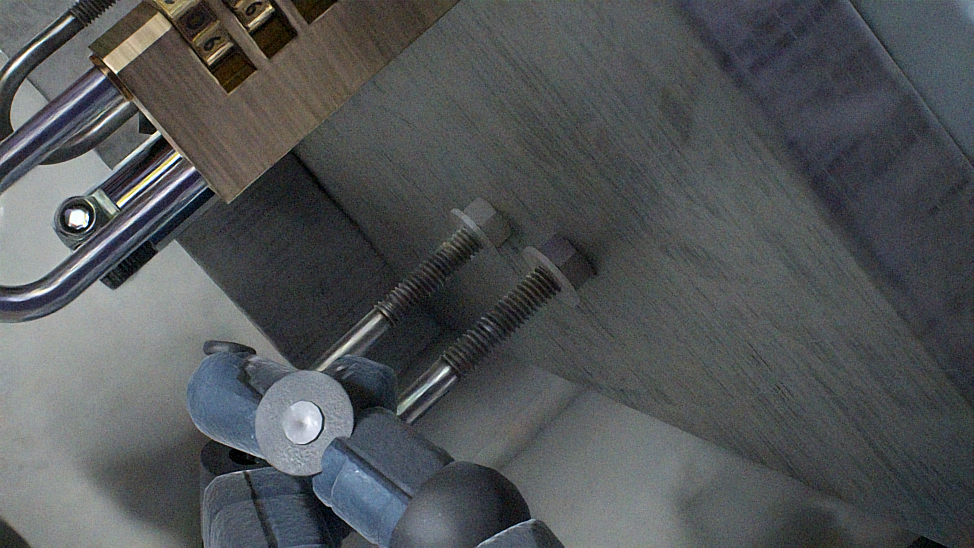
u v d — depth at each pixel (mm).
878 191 209
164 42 234
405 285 380
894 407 245
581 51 239
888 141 209
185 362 643
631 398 424
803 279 234
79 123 236
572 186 304
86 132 505
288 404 245
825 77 205
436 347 671
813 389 273
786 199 215
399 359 651
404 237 551
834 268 220
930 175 211
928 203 211
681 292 297
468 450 679
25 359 626
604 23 221
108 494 639
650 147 246
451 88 326
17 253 622
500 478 239
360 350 377
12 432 627
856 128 207
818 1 204
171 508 646
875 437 265
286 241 635
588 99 254
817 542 728
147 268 636
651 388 391
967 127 225
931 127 210
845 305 227
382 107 403
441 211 448
